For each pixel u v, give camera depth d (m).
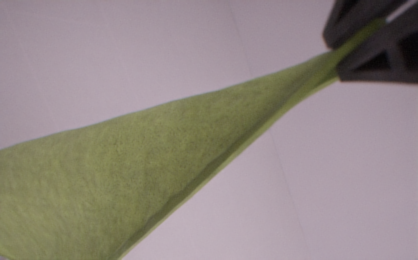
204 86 0.626
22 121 0.364
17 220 0.249
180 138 0.113
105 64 0.461
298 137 0.755
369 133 0.652
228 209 0.622
